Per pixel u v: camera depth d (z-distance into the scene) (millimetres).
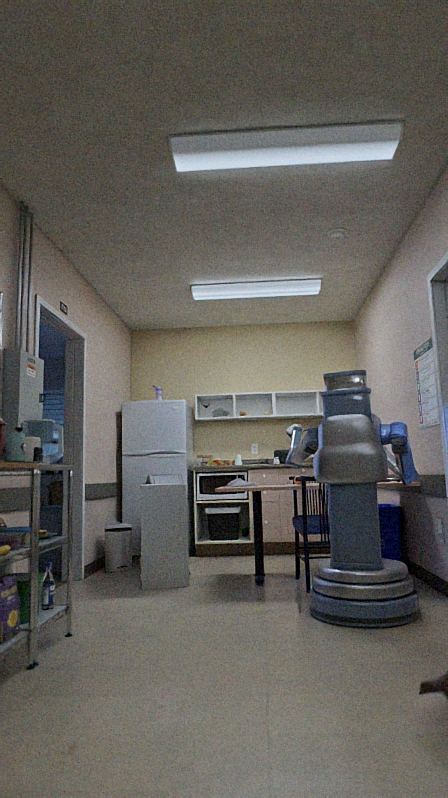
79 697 1924
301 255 4225
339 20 2014
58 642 2590
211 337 6147
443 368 3255
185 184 3142
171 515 3898
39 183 3077
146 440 5316
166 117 2544
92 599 3509
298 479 3647
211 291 4810
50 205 3331
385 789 1304
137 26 2015
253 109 2507
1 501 2922
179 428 5331
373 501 2853
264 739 1579
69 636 2679
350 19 2011
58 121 2545
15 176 2996
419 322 3640
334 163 2970
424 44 2139
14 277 3219
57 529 4627
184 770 1422
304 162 2832
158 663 2262
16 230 3268
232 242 3951
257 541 4000
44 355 7334
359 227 3765
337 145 2690
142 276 4566
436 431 3376
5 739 1616
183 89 2361
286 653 2341
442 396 3235
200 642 2535
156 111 2500
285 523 5185
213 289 4796
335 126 2629
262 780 1363
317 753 1489
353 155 2780
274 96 2423
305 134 2640
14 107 2436
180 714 1765
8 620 2112
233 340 6126
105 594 3651
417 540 3875
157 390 5648
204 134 2665
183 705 1835
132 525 4718
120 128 2614
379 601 2699
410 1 1936
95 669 2208
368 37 2099
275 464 5249
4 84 2289
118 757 1498
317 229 3779
